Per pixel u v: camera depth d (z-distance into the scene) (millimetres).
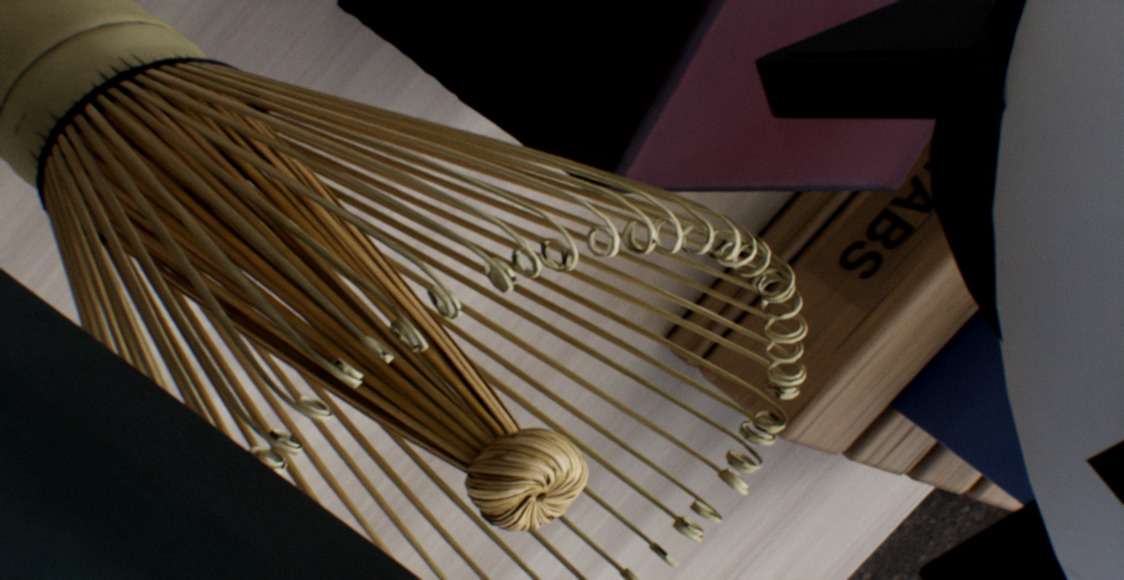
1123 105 117
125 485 78
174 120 248
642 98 264
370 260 216
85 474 78
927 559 2287
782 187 288
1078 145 119
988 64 129
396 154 201
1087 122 119
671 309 385
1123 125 117
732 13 260
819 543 467
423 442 207
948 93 139
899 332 369
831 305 373
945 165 133
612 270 227
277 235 238
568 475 201
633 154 267
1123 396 119
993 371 377
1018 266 124
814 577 475
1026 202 123
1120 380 119
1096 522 124
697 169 276
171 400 89
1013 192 124
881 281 370
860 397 376
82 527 76
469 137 207
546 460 199
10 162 238
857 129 289
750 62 268
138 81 227
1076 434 123
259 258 216
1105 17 119
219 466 85
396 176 196
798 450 438
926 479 407
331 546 84
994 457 373
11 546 75
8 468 76
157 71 228
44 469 77
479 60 281
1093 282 119
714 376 381
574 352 377
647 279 376
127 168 248
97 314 210
